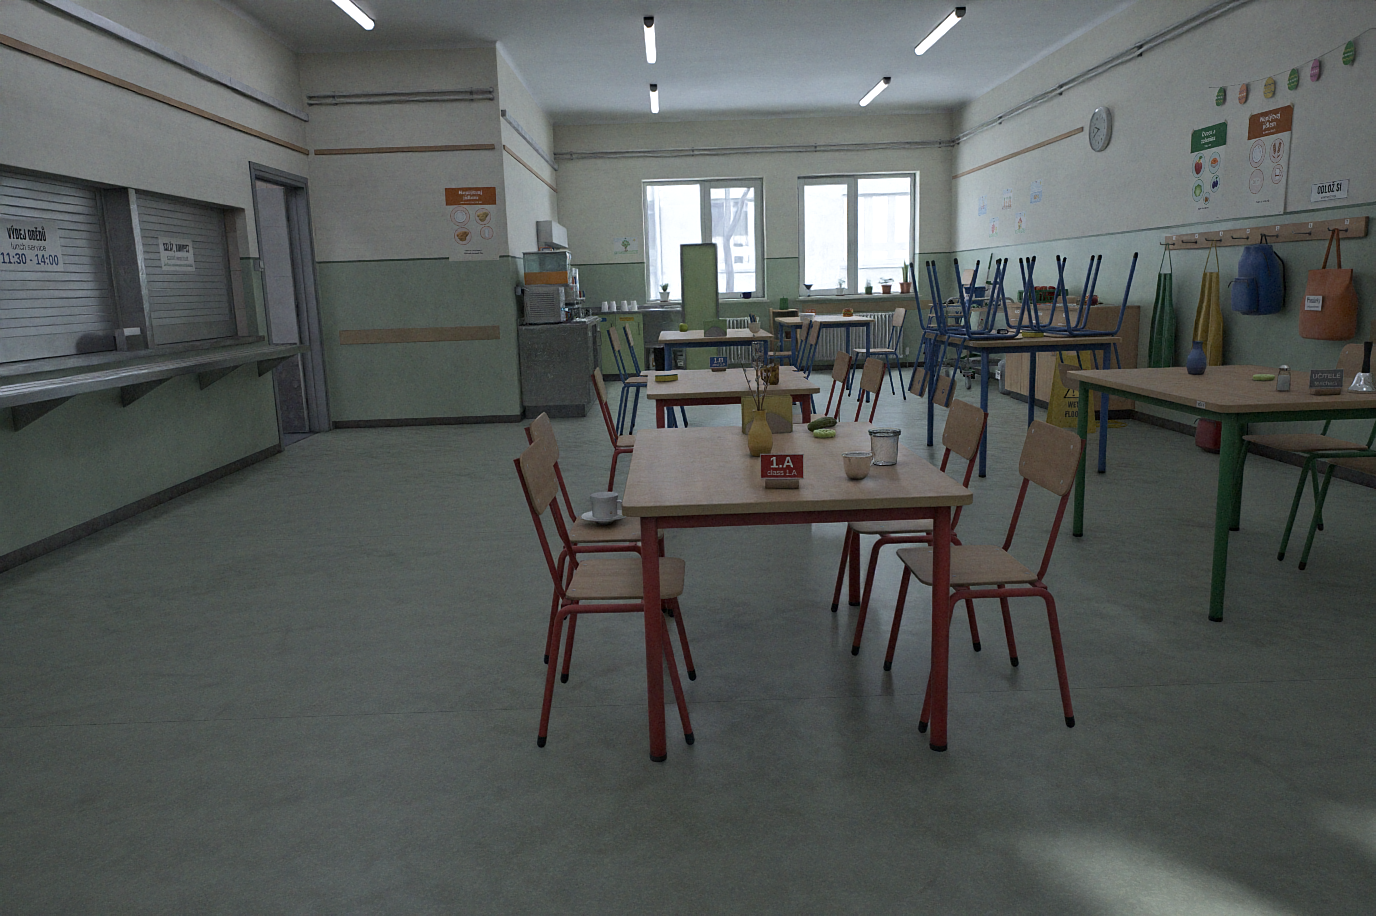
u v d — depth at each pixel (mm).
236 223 6797
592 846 1996
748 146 11785
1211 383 3529
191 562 4270
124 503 5171
